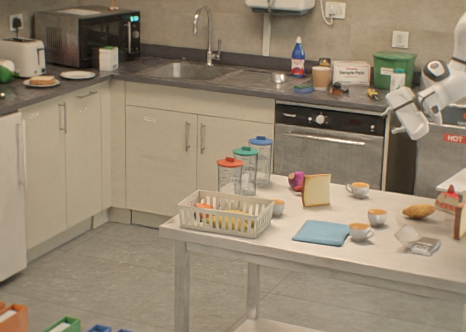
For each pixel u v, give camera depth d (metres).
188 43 6.089
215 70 5.908
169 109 5.581
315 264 3.180
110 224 5.927
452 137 4.822
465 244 3.294
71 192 5.490
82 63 5.700
